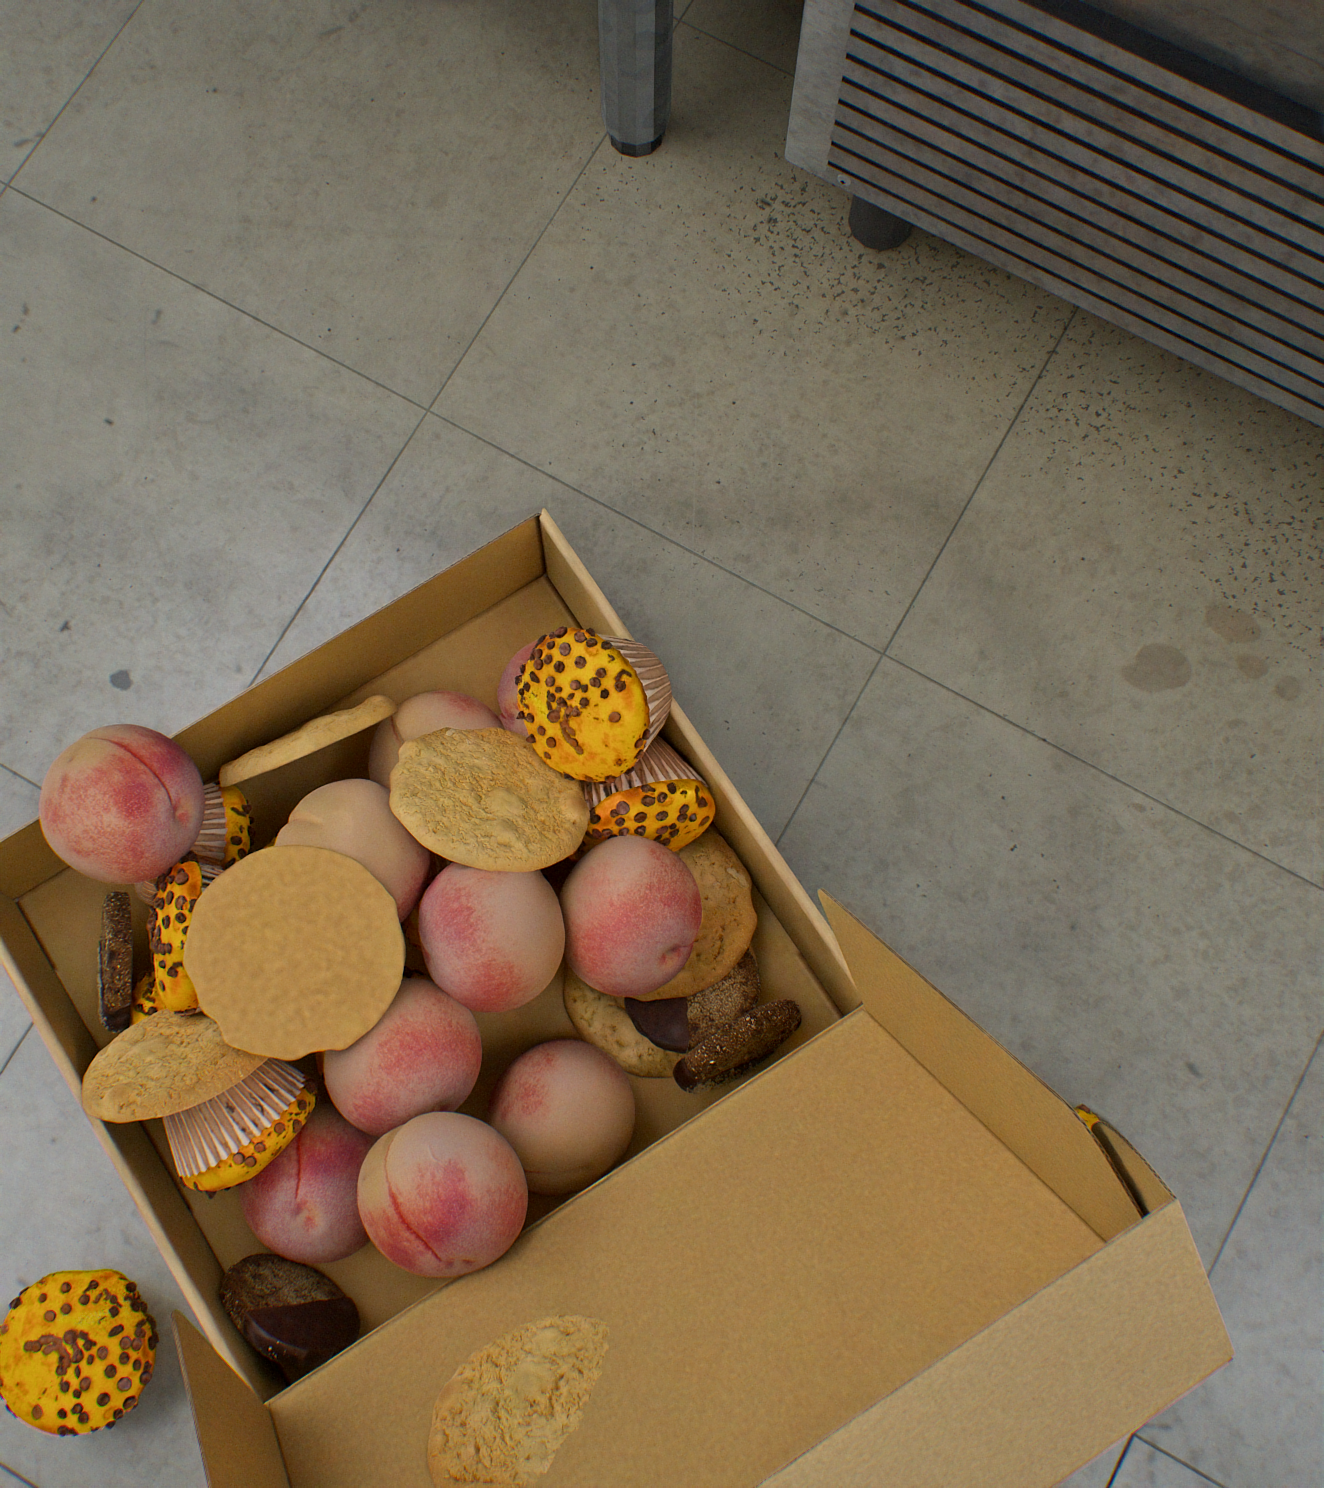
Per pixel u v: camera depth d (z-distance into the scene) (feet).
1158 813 3.681
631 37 3.661
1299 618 3.780
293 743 3.407
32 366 3.974
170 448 3.920
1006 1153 2.834
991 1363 2.200
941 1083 3.027
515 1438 2.789
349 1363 3.112
